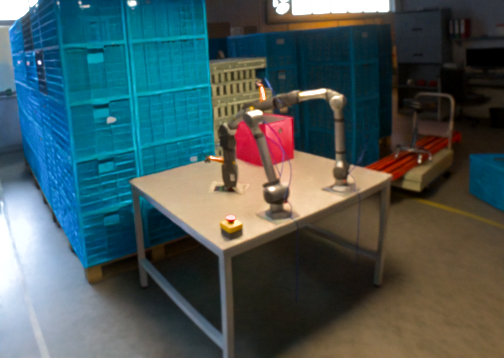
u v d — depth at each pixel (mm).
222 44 5032
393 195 3306
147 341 1891
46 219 3528
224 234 1561
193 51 2723
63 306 2234
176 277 2473
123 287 2407
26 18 3459
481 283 2067
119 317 2109
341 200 1790
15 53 4764
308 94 1937
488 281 2088
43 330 2002
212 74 3411
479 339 1761
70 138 2345
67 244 3027
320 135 4047
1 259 2831
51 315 2144
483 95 5094
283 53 4031
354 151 3668
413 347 1672
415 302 1914
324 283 2217
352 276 2233
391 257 2351
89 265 2445
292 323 1903
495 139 4441
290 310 2016
